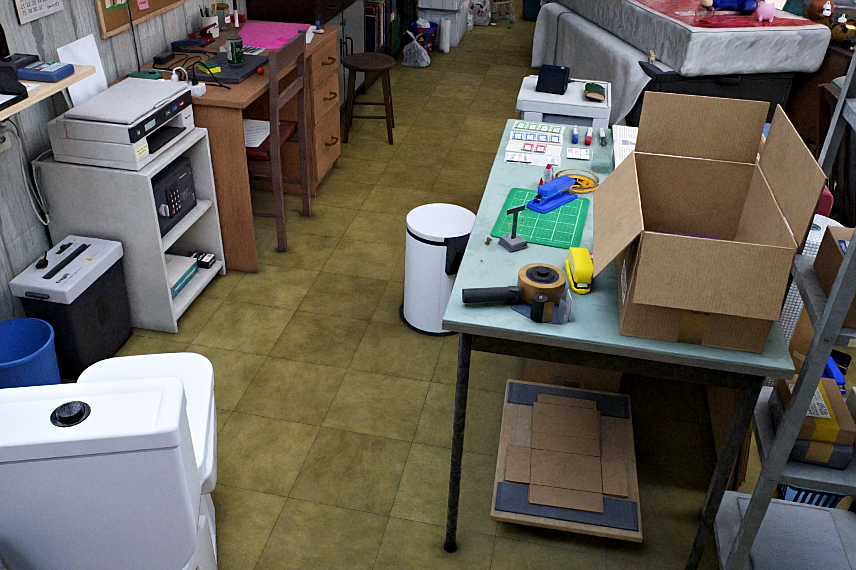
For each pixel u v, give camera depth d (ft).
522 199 6.687
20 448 4.044
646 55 14.642
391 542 6.617
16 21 7.800
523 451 7.149
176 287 9.388
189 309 9.561
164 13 10.591
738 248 4.509
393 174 13.262
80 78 7.135
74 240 8.441
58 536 4.443
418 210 8.962
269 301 9.768
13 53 7.823
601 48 15.449
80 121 7.881
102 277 8.227
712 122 5.473
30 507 4.284
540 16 18.486
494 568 6.419
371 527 6.749
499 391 8.386
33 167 8.218
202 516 5.758
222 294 9.874
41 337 7.879
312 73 11.303
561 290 5.226
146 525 4.511
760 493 5.411
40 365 7.431
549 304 5.013
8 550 4.439
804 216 4.430
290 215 11.827
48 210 8.470
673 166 5.658
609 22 15.928
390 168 13.478
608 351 4.959
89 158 8.102
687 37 13.279
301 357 8.798
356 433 7.758
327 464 7.380
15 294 7.750
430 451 7.572
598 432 7.397
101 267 8.136
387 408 8.095
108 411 4.255
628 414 7.654
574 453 7.147
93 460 4.172
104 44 9.332
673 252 4.583
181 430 4.276
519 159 7.479
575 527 6.436
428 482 7.221
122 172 8.044
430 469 7.365
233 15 12.230
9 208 8.080
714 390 7.890
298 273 10.372
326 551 6.516
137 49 10.057
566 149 7.745
